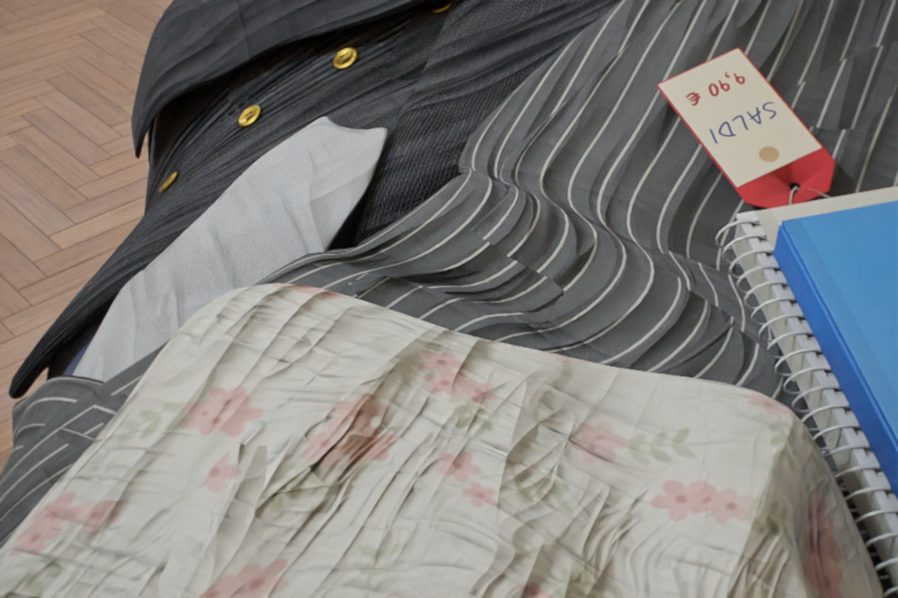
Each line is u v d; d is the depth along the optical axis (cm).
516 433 33.5
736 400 36.5
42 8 199.1
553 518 31.6
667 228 50.1
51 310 131.1
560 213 49.2
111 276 58.1
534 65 58.8
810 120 53.1
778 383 44.0
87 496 30.0
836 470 41.6
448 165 55.8
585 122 54.1
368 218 55.4
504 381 35.3
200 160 67.6
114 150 160.1
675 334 45.2
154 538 29.3
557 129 54.1
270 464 30.9
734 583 30.9
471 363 35.5
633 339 45.4
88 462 30.8
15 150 160.1
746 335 45.4
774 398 43.5
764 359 44.6
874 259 41.3
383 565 28.1
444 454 31.7
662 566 31.3
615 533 32.1
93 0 201.9
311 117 64.0
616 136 53.4
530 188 51.1
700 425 35.6
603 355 45.4
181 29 71.3
